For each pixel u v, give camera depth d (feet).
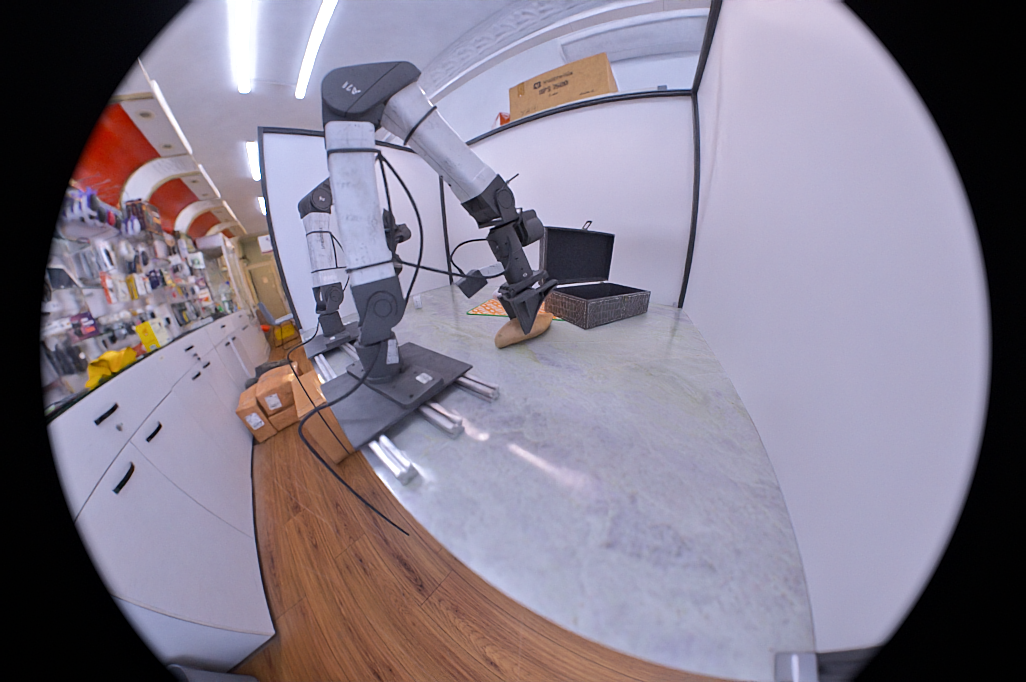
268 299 14.592
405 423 0.760
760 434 0.506
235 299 6.760
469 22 1.774
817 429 0.254
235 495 1.383
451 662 0.791
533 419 0.782
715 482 0.425
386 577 1.523
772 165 0.414
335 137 0.382
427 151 0.664
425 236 3.460
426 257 3.616
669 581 0.244
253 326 6.409
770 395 0.507
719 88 0.583
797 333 0.404
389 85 0.371
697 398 0.781
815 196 0.245
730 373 0.872
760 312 0.652
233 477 1.562
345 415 0.666
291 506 1.981
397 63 0.335
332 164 0.432
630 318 1.844
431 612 1.254
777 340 0.515
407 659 0.735
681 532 0.335
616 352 1.243
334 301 1.407
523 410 0.831
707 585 0.204
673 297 2.249
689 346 1.263
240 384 3.367
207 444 1.317
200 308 3.090
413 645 0.885
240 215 6.453
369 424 0.636
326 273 1.320
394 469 0.503
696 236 1.734
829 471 0.174
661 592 0.229
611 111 1.581
